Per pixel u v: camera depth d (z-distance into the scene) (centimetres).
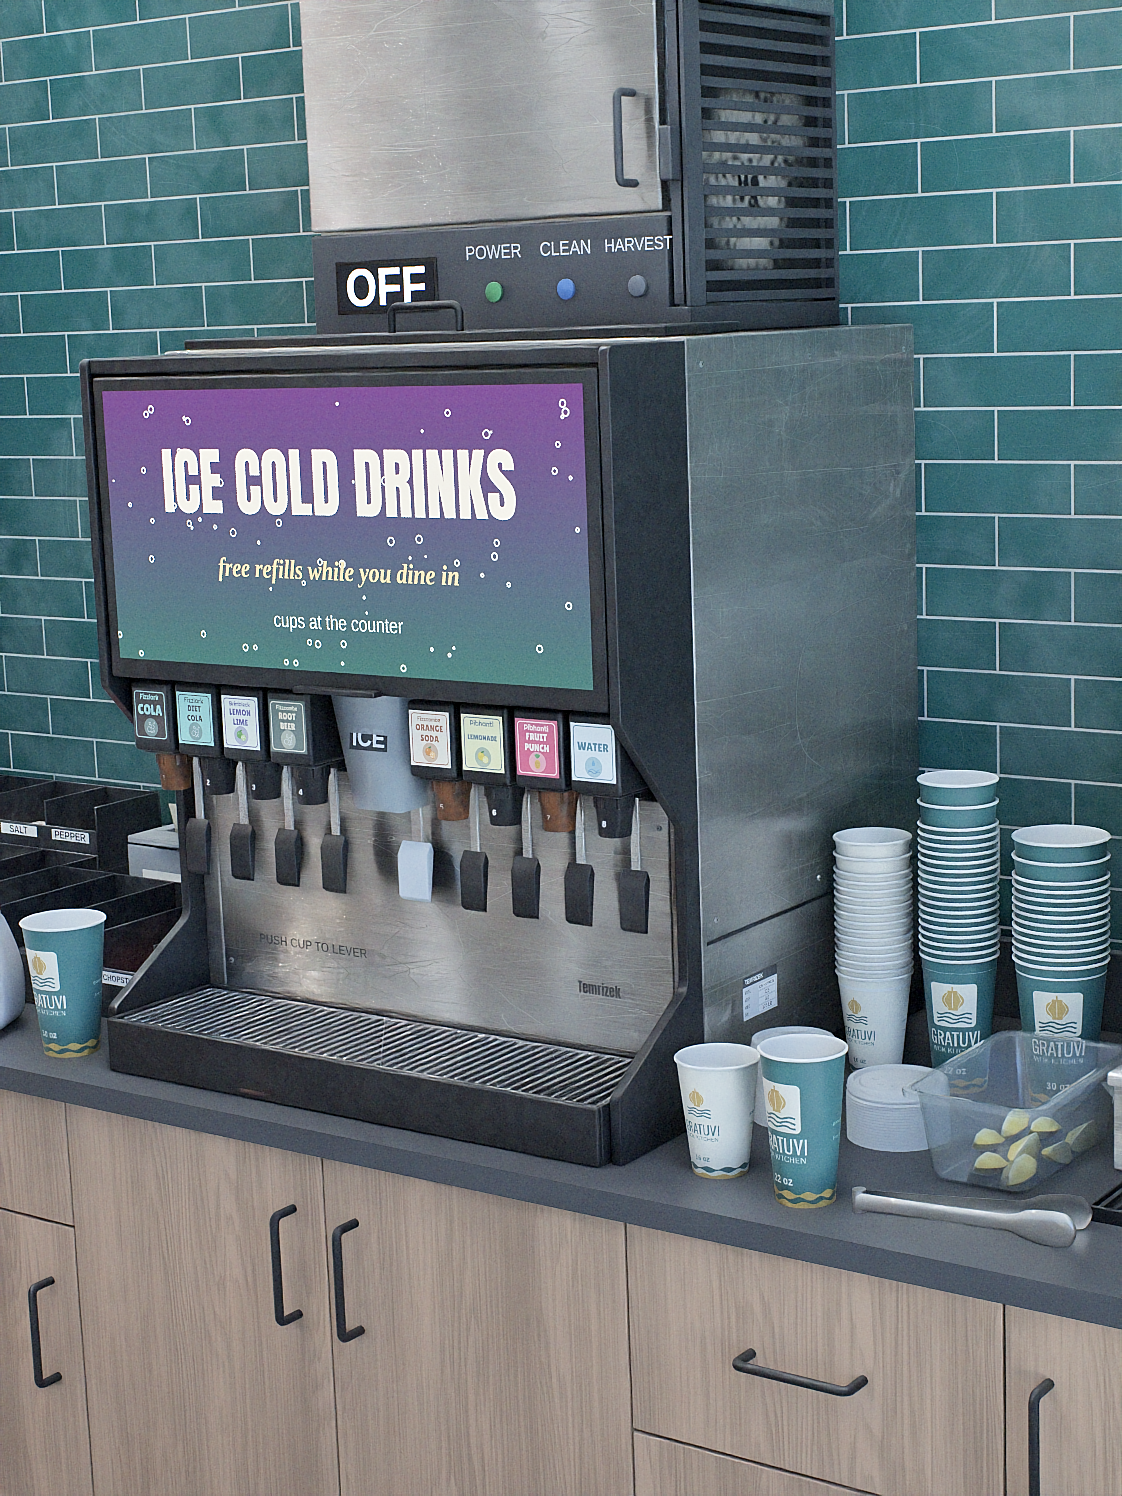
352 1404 290.0
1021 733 312.7
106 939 335.1
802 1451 254.1
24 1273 320.2
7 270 402.9
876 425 302.0
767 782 287.0
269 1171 291.7
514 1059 285.5
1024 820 314.4
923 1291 242.7
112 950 336.1
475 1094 275.5
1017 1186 257.7
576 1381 269.9
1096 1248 240.3
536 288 297.1
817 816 297.0
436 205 303.6
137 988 312.5
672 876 278.8
